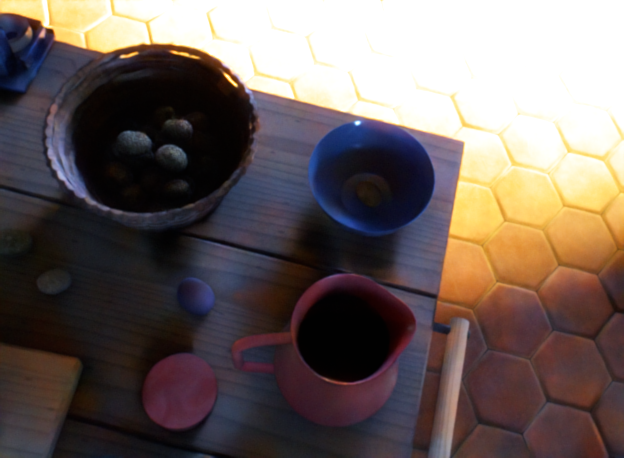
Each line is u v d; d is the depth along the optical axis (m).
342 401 0.704
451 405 0.868
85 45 1.937
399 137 0.921
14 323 0.807
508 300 1.693
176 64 0.910
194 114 0.895
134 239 0.870
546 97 1.998
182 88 0.931
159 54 0.901
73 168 0.849
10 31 0.964
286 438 0.776
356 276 0.703
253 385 0.800
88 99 0.882
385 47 2.027
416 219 0.920
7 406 0.741
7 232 0.828
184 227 0.882
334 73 1.967
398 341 0.692
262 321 0.836
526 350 1.638
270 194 0.917
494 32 2.094
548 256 1.759
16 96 0.951
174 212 0.782
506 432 1.546
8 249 0.824
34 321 0.811
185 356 0.794
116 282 0.842
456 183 0.953
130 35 1.962
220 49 1.968
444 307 1.669
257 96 0.988
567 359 1.637
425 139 0.981
